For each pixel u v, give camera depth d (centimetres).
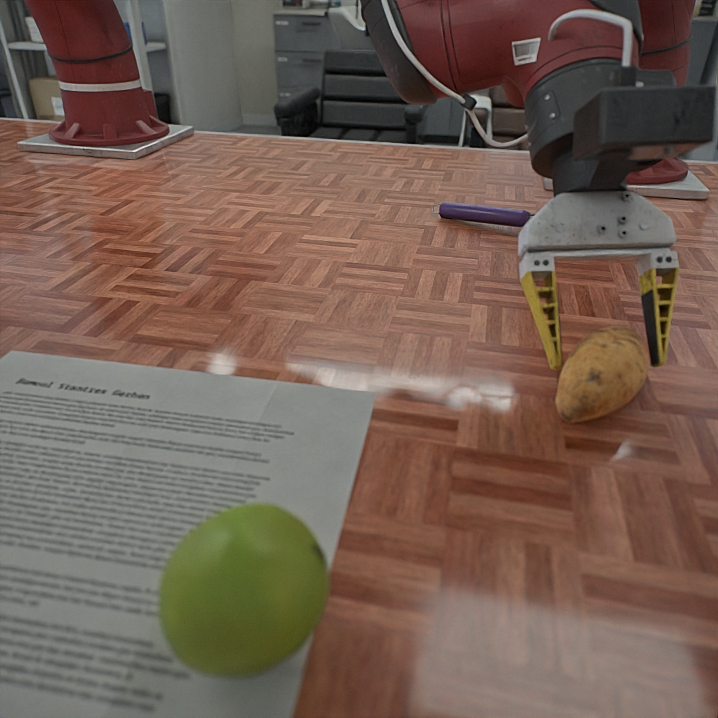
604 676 25.1
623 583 29.1
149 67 275.7
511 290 57.5
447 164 99.2
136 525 31.7
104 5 95.7
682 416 40.6
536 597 28.3
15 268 60.4
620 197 42.2
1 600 27.8
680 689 24.7
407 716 23.6
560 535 31.6
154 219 73.7
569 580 29.1
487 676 25.0
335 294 56.2
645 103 33.6
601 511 33.1
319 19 433.1
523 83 45.7
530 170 96.5
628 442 38.2
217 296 55.5
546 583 29.0
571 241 41.6
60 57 96.9
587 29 41.7
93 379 43.5
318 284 58.1
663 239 41.7
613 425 39.7
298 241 68.0
